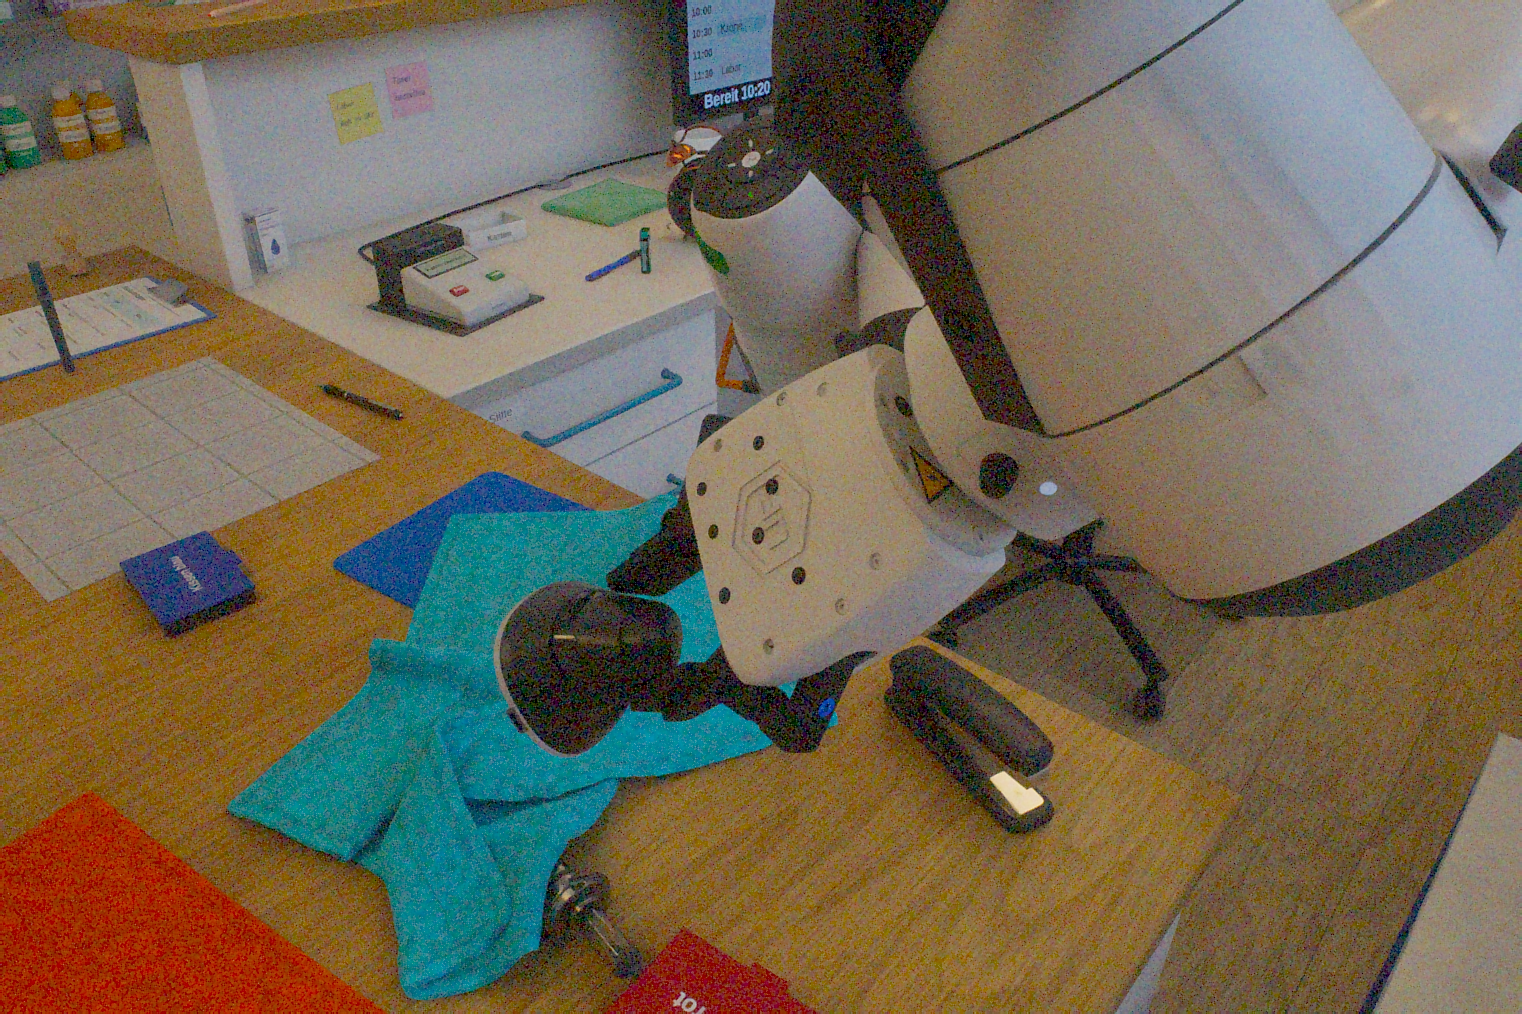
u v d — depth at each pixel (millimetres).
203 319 1377
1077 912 619
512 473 1047
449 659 755
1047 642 1982
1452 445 185
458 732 706
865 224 234
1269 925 1460
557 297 1441
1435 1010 630
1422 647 1962
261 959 587
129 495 1012
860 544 355
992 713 677
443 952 585
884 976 585
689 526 439
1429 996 638
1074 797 694
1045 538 339
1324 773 1699
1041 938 605
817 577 366
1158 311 189
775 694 411
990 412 235
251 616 856
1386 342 183
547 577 889
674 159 1552
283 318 1392
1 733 741
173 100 1357
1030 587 1956
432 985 575
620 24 1964
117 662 807
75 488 1023
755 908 623
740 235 542
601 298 1438
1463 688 1866
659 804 690
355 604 869
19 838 657
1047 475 313
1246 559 205
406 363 1264
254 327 1360
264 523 972
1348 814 1626
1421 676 1894
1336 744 1753
